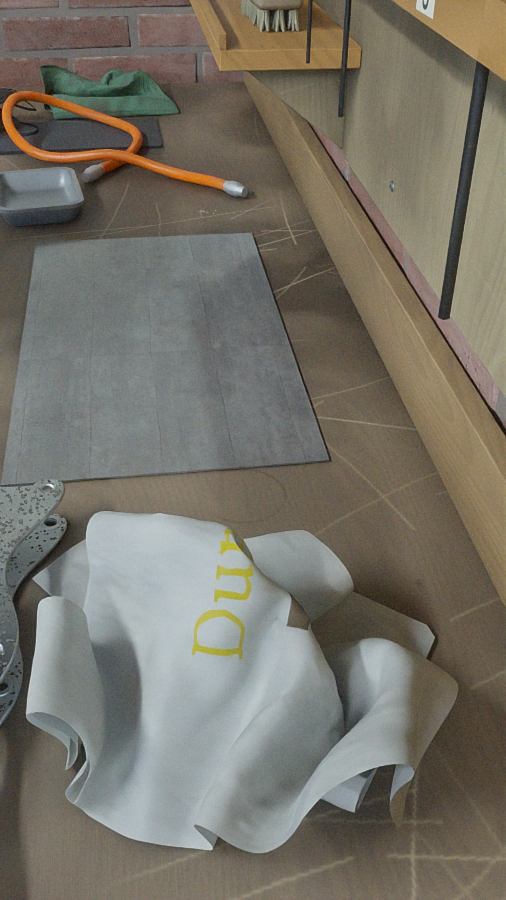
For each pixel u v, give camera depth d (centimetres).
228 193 106.6
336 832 41.3
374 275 76.4
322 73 75.3
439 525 58.9
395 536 58.0
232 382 72.6
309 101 76.5
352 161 76.2
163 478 62.6
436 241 56.5
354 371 74.6
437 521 59.2
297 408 69.6
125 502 60.5
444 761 44.4
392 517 59.5
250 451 64.9
